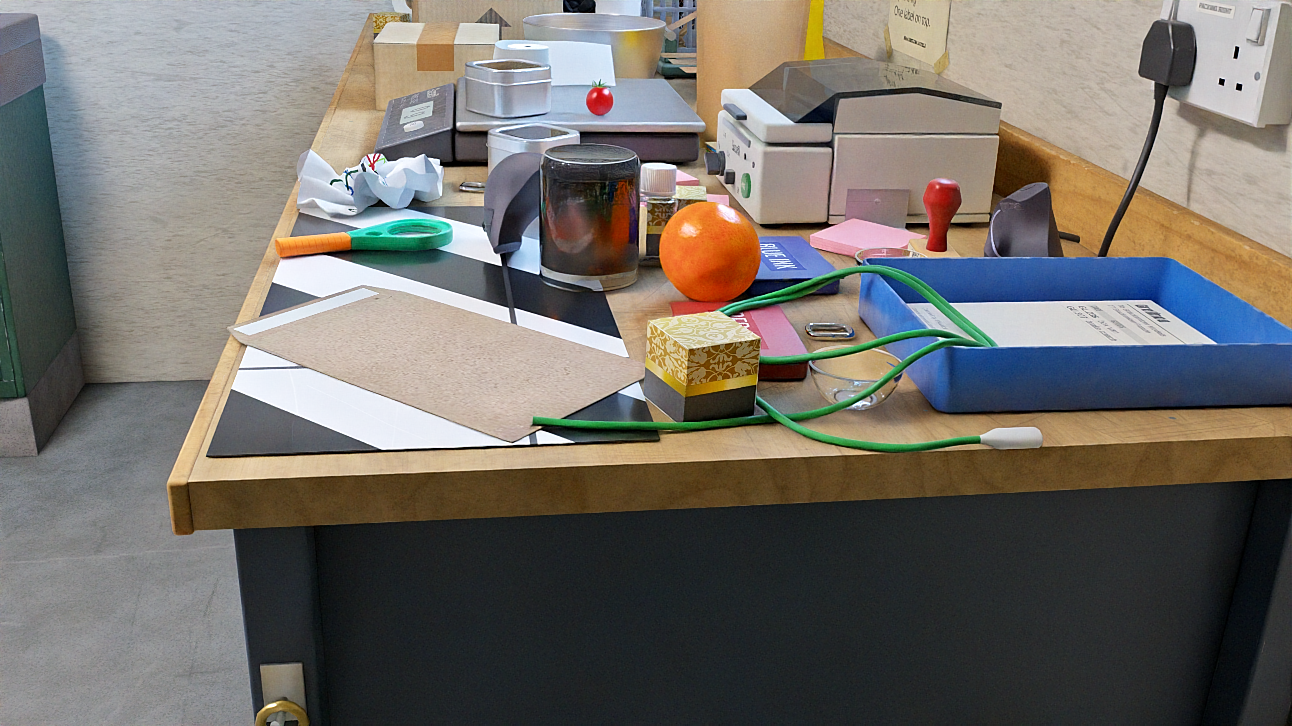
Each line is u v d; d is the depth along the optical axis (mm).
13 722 1859
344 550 758
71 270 2943
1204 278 926
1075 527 836
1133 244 1071
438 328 892
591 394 792
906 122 1154
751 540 800
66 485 2559
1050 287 971
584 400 783
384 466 697
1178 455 767
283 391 784
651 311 951
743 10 1442
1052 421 784
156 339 3037
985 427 772
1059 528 835
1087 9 1172
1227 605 883
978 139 1169
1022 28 1306
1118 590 862
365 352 845
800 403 798
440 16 1892
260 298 951
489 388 795
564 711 827
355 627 779
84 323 2994
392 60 1632
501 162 1035
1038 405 793
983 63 1405
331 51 2853
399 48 1627
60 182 2865
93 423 2838
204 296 3016
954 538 824
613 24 1856
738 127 1232
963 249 1136
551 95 1507
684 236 933
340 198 1192
